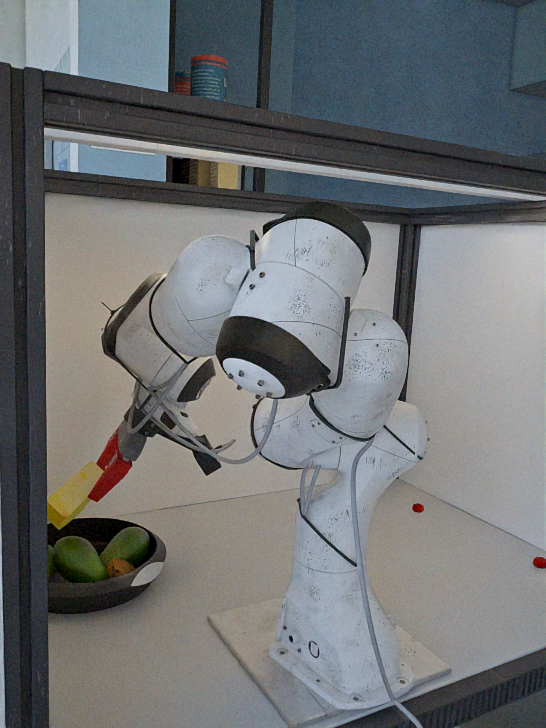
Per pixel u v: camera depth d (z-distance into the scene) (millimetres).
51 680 872
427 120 4139
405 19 3935
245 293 613
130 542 1157
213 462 1109
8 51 3003
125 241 1328
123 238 1325
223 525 1402
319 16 3676
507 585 1201
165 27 1436
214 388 1487
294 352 582
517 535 1420
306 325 591
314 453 844
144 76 1434
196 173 1764
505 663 967
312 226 630
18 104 527
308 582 915
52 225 1253
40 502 584
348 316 624
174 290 681
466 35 4161
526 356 1381
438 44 4075
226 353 596
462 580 1211
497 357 1451
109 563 1101
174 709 829
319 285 602
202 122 606
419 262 1664
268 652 943
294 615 924
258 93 1638
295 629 925
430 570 1244
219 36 3437
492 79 4319
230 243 674
